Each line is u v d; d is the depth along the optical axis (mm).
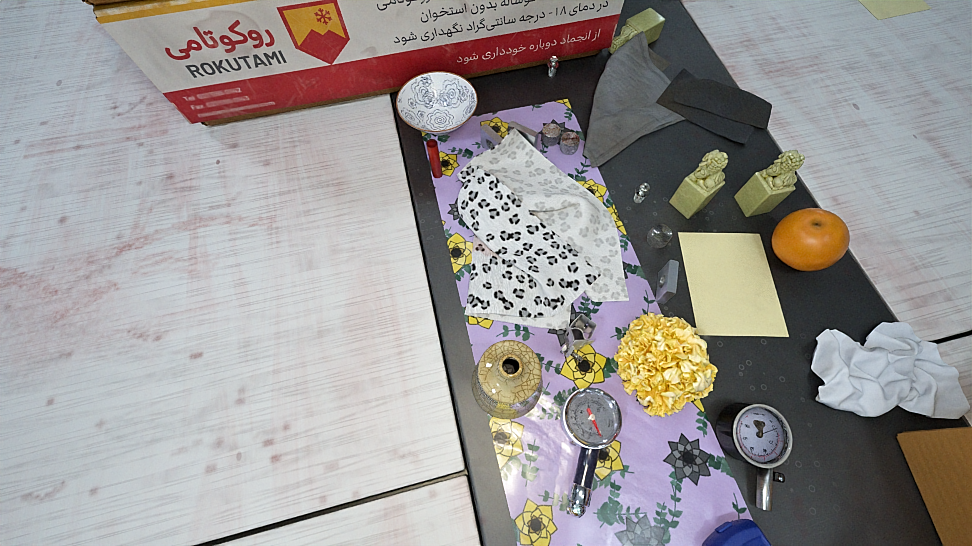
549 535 378
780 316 467
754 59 640
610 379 437
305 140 567
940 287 484
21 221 511
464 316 464
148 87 606
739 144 571
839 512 389
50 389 429
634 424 418
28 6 677
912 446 398
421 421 419
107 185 534
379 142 567
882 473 403
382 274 485
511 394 366
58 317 461
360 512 385
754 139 574
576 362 444
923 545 378
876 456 409
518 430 415
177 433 412
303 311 466
